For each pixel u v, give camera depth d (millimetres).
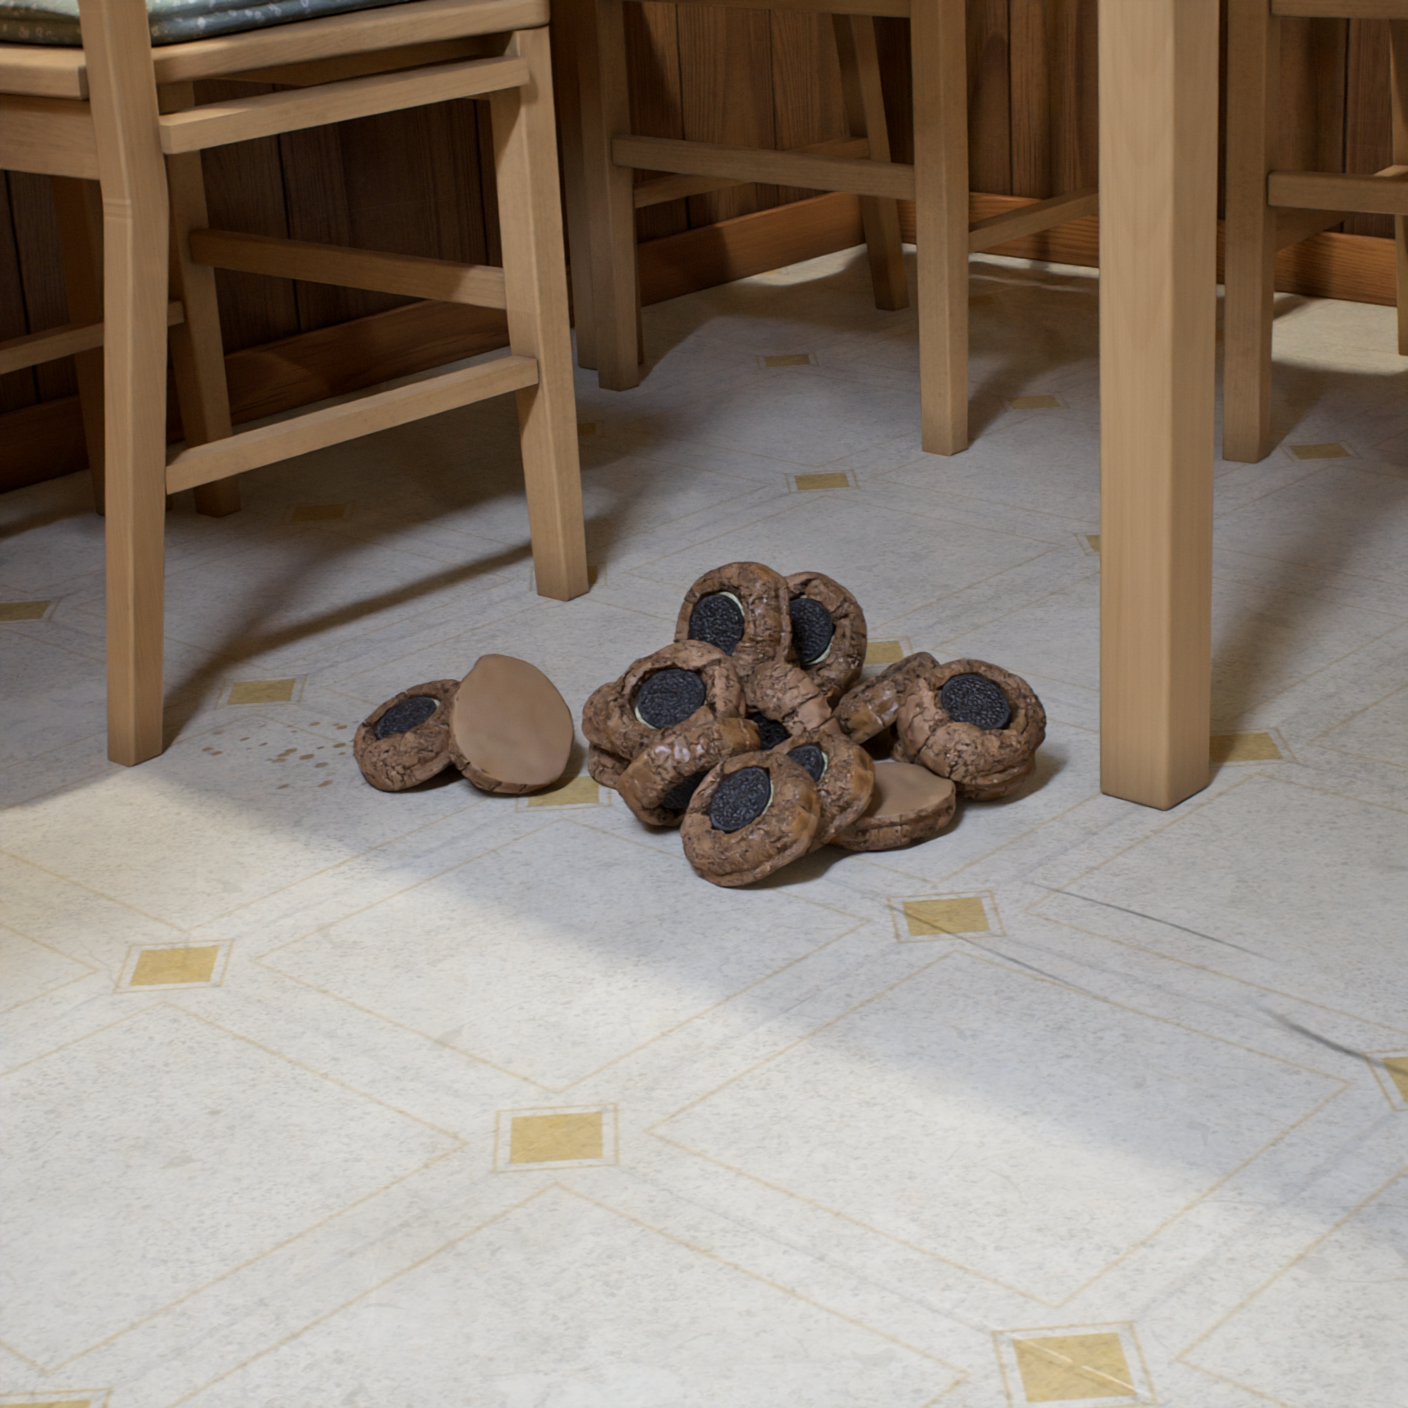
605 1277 1190
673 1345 1139
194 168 2211
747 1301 1167
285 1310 1179
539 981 1463
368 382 2704
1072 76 2997
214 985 1479
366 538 2232
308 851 1642
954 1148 1277
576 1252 1211
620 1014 1422
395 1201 1259
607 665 1919
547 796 1702
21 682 1951
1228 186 2227
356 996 1458
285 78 2082
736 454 2407
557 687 1883
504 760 1687
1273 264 2256
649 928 1517
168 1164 1301
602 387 2652
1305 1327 1126
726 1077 1353
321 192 2623
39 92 1709
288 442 1827
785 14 3059
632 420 2534
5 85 1730
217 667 1958
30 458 2428
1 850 1667
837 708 1730
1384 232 2791
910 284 3014
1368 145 2773
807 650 1755
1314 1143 1263
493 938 1516
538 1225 1233
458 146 2740
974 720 1625
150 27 1733
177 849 1655
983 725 1625
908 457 2370
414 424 2563
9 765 1800
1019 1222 1214
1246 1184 1233
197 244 2216
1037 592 2016
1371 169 2779
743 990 1441
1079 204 2441
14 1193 1283
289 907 1568
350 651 1975
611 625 1998
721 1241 1213
